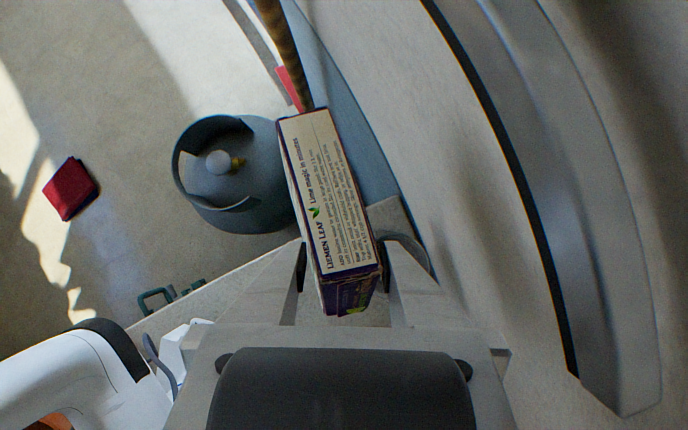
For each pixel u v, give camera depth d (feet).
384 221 1.423
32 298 5.294
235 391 0.179
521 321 0.664
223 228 3.156
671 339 0.240
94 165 4.286
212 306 1.747
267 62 3.371
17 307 5.418
